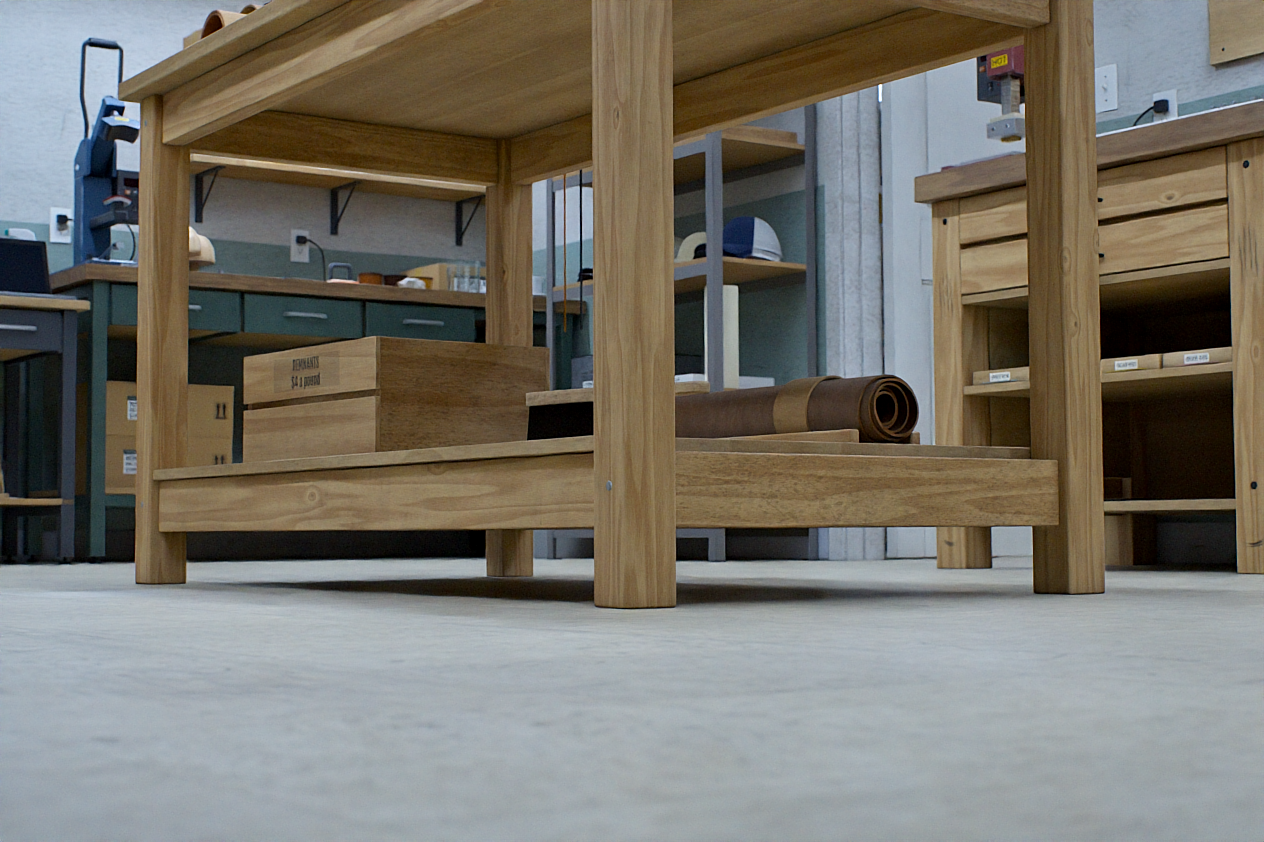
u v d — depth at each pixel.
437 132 3.804
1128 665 1.253
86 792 0.663
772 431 2.757
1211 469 4.578
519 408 3.266
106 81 6.646
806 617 1.973
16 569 4.972
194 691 1.086
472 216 7.318
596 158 2.281
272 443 3.369
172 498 3.371
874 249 5.826
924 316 5.885
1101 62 4.960
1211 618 1.904
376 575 4.041
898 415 2.650
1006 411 4.473
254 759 0.757
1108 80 4.932
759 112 3.228
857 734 0.838
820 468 2.394
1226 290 4.179
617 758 0.754
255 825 0.586
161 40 6.767
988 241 4.420
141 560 3.439
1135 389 4.268
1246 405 3.757
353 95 3.489
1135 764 0.726
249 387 3.445
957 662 1.291
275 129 3.607
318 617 2.034
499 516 2.468
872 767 0.721
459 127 3.769
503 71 3.313
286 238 6.996
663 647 1.475
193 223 6.798
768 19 2.986
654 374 2.240
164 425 3.438
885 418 2.650
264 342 6.583
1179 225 3.903
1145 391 4.332
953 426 4.413
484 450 2.480
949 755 0.758
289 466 2.957
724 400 2.857
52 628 1.826
